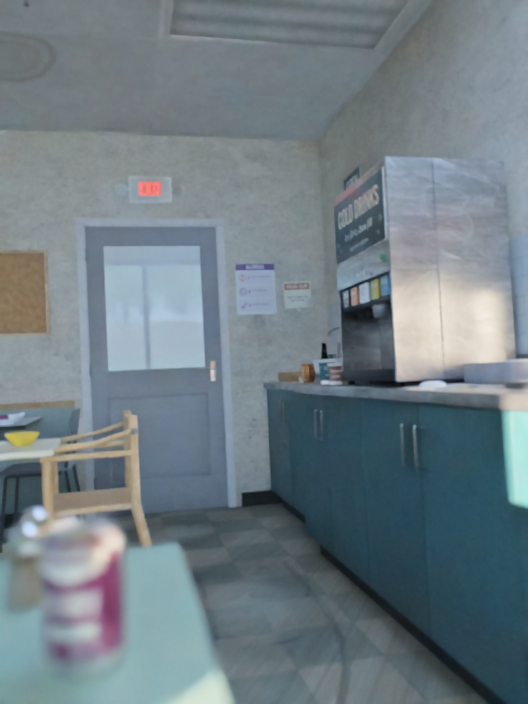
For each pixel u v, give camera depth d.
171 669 0.504
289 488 4.051
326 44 3.421
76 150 4.457
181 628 0.585
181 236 4.595
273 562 3.222
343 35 3.336
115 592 0.503
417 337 2.336
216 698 0.456
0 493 4.249
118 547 0.510
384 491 2.289
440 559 1.893
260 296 4.698
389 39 3.392
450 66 2.912
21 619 0.626
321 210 4.832
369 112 3.858
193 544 3.637
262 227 4.726
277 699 1.877
